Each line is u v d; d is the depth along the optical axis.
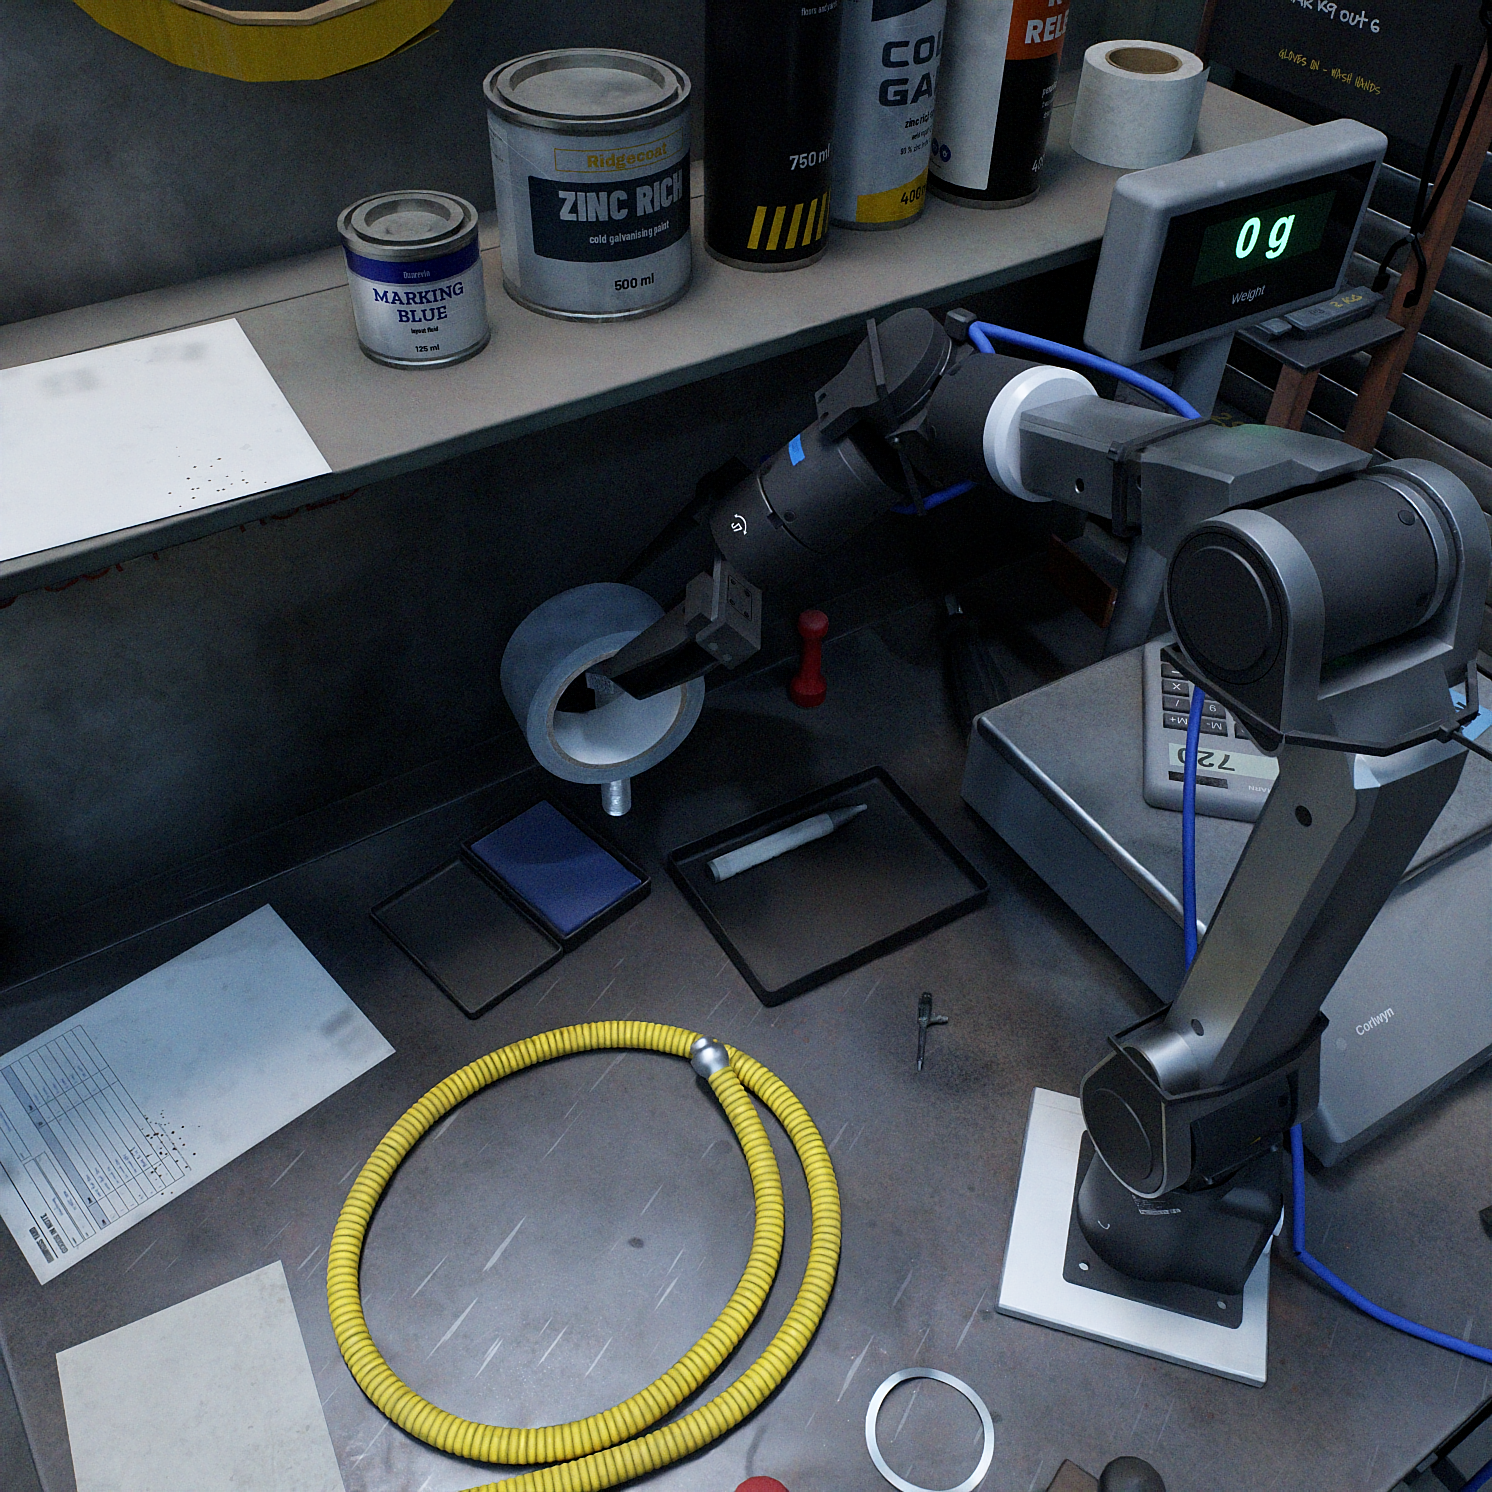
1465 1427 1.551
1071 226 0.782
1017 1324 0.726
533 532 0.933
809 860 0.943
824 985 0.875
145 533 0.560
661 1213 0.765
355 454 0.602
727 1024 0.853
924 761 1.019
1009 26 0.728
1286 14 2.180
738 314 0.699
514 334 0.679
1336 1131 0.763
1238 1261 0.704
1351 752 0.474
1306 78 2.192
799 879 0.931
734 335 0.684
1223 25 2.279
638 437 0.935
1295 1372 0.713
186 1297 0.725
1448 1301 0.741
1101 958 0.896
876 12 0.694
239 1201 0.763
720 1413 0.676
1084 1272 0.733
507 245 0.686
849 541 1.121
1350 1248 0.761
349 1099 0.809
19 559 0.544
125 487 0.578
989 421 0.612
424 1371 0.701
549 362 0.661
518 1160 0.785
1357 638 0.481
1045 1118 0.802
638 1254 0.748
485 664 0.979
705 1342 0.700
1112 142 0.835
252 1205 0.762
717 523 0.737
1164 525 0.527
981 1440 0.685
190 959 0.876
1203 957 0.590
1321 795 0.498
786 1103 0.797
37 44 0.613
